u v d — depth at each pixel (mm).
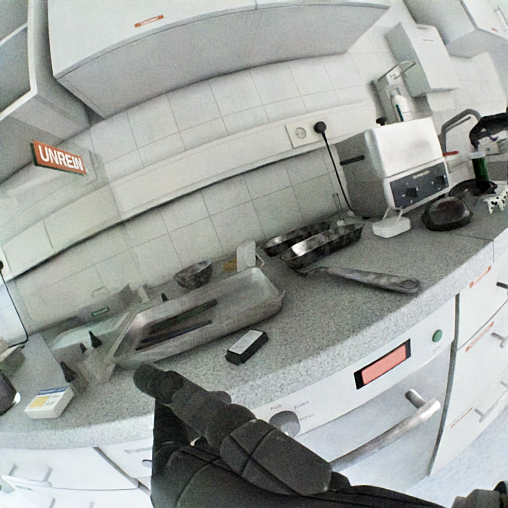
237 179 792
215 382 247
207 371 271
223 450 57
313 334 273
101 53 382
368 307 279
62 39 342
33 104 397
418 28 685
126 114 693
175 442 64
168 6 378
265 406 266
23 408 250
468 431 426
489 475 348
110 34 367
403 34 698
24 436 192
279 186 819
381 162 497
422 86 768
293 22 513
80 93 476
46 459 224
